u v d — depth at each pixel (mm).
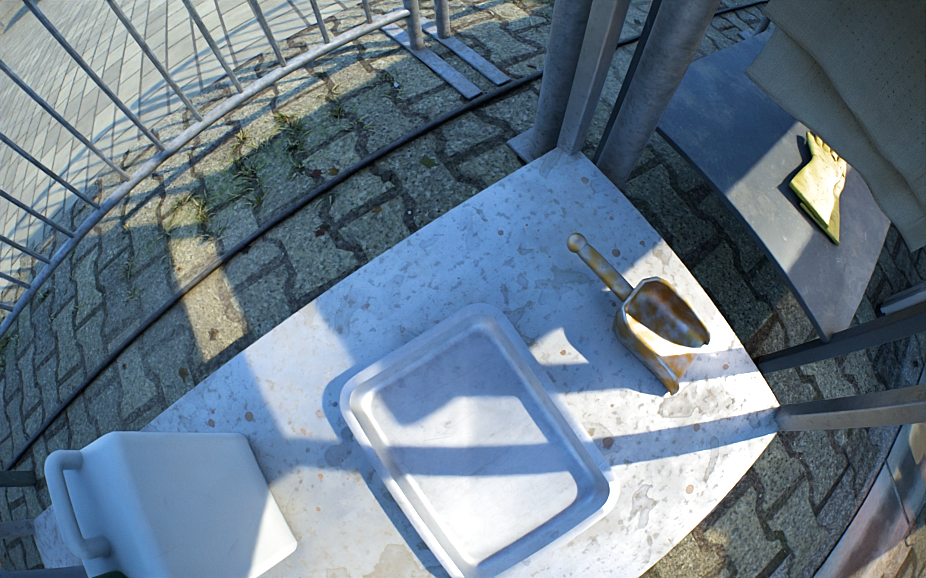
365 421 429
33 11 250
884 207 218
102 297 745
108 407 648
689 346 444
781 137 536
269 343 478
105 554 173
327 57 950
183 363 678
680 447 407
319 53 751
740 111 556
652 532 374
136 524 191
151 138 633
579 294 479
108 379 672
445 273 497
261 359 472
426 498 407
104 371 678
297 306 708
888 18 111
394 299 489
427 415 440
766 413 407
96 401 653
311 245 745
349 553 388
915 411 173
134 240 789
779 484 529
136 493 207
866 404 242
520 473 412
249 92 721
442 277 495
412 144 812
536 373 422
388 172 788
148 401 654
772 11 204
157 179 855
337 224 759
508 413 436
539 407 435
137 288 743
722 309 661
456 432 432
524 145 782
